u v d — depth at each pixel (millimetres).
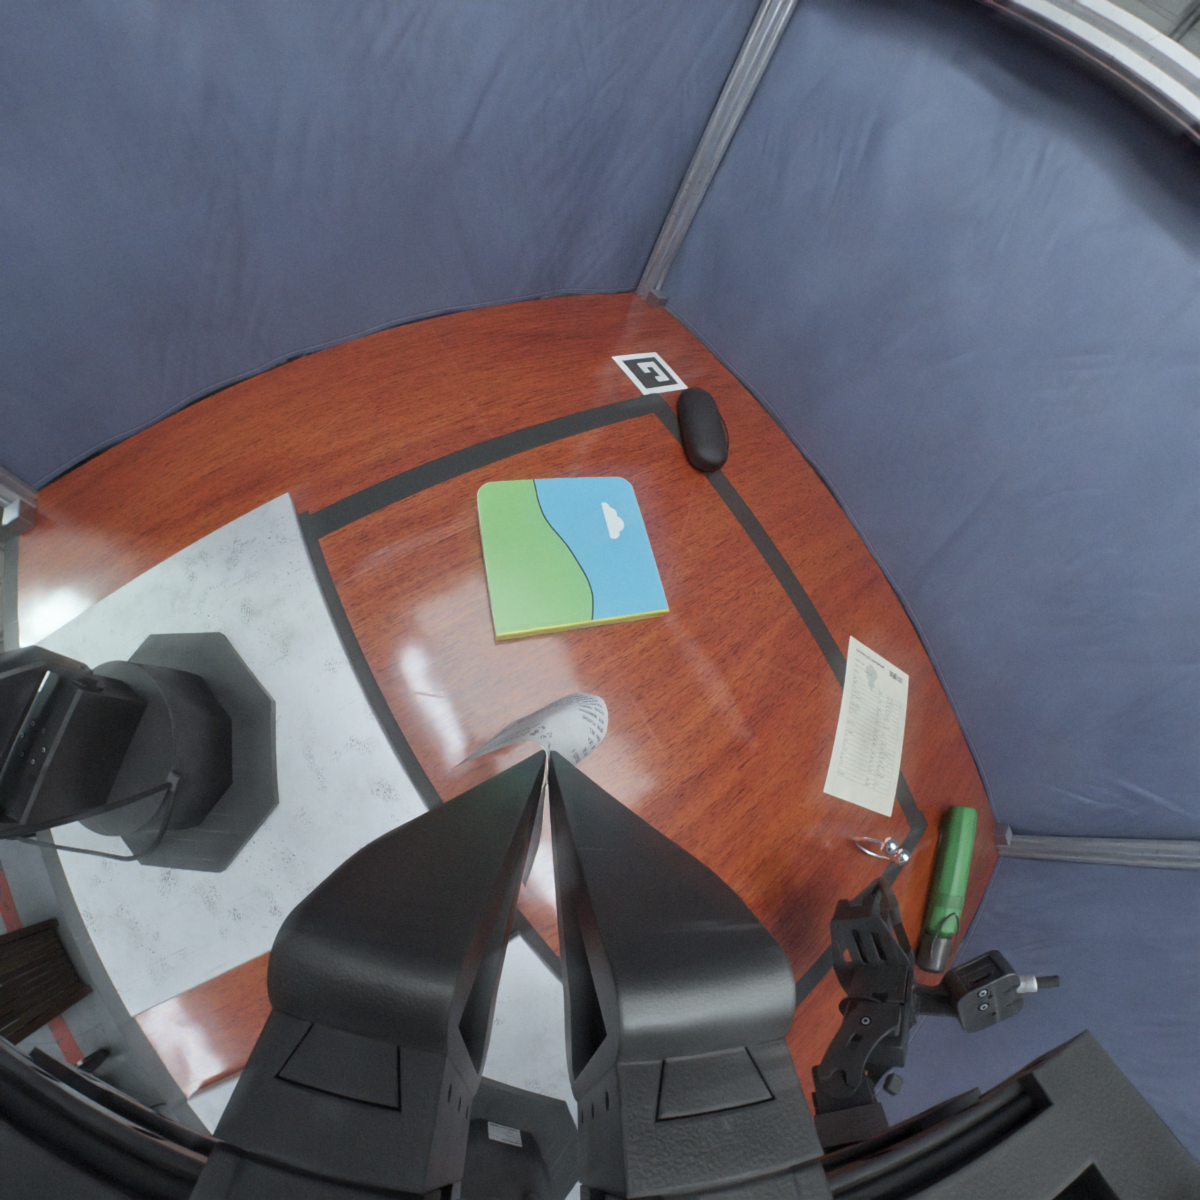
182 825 183
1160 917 169
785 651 433
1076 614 297
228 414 340
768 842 353
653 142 338
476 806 63
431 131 234
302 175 207
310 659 287
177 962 161
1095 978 184
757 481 515
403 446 389
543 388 468
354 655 311
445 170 282
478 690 333
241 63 103
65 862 148
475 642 346
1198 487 148
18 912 403
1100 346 179
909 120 190
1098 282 155
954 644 475
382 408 398
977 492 364
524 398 454
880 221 289
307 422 366
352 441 374
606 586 378
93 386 216
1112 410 194
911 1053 270
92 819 130
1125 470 205
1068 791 341
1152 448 175
